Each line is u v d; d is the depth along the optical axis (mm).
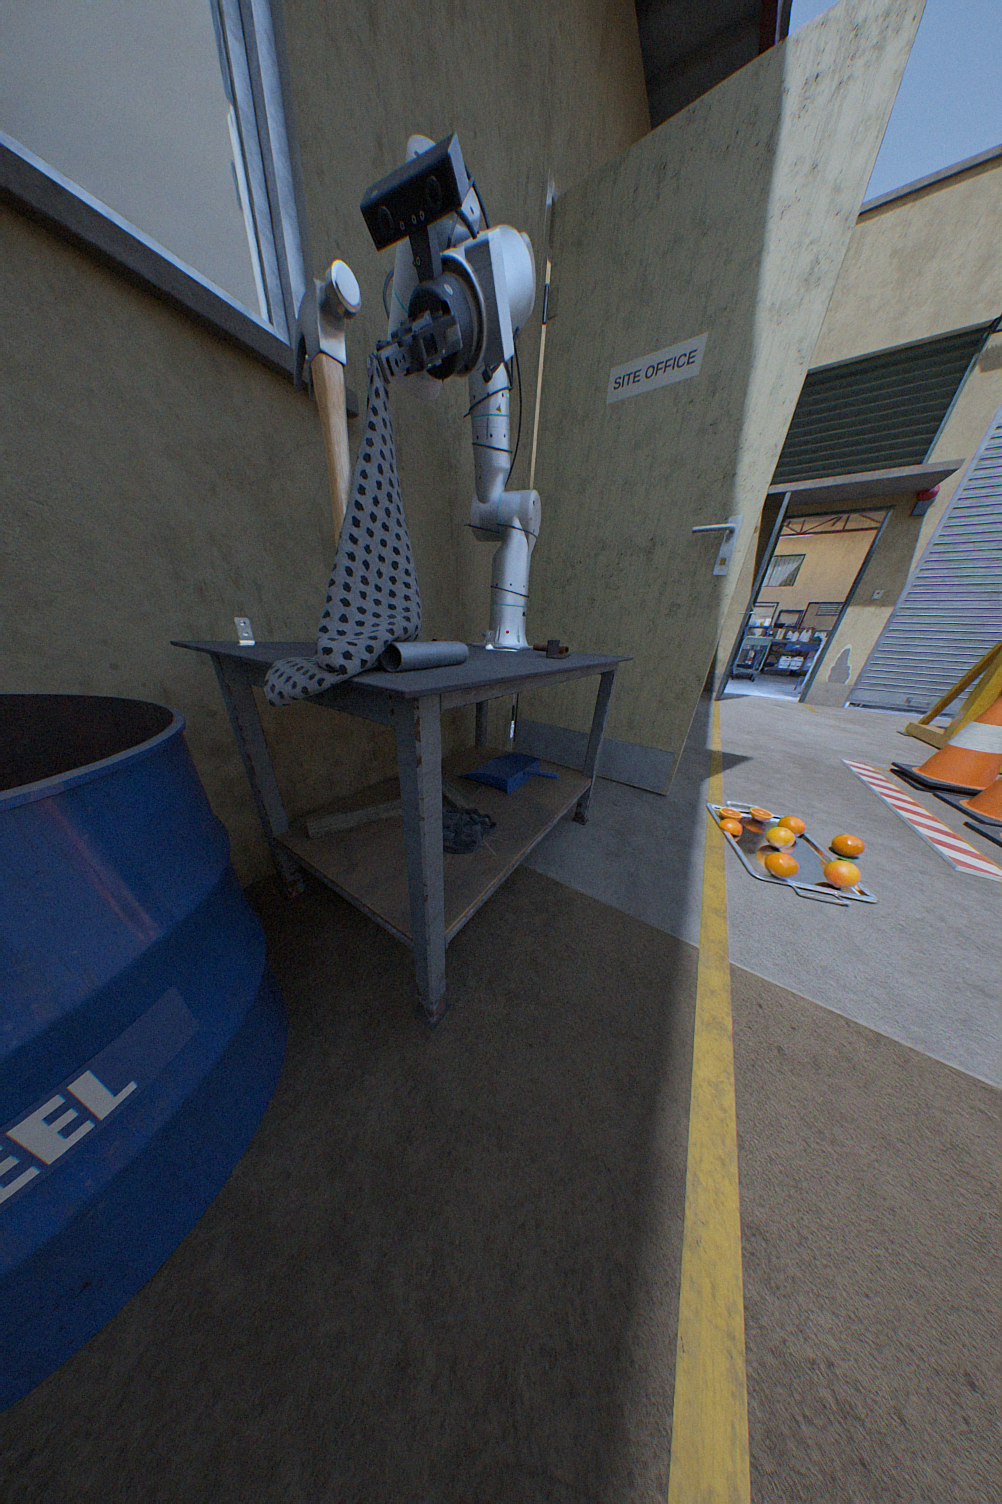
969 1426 300
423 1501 263
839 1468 282
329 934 728
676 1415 297
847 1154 458
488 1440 284
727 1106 497
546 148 1008
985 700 2295
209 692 673
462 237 436
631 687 1406
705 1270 366
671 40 1236
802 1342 332
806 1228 398
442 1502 263
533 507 904
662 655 1301
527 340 1152
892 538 3493
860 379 3352
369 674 345
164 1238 343
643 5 1187
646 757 1461
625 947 742
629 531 1237
